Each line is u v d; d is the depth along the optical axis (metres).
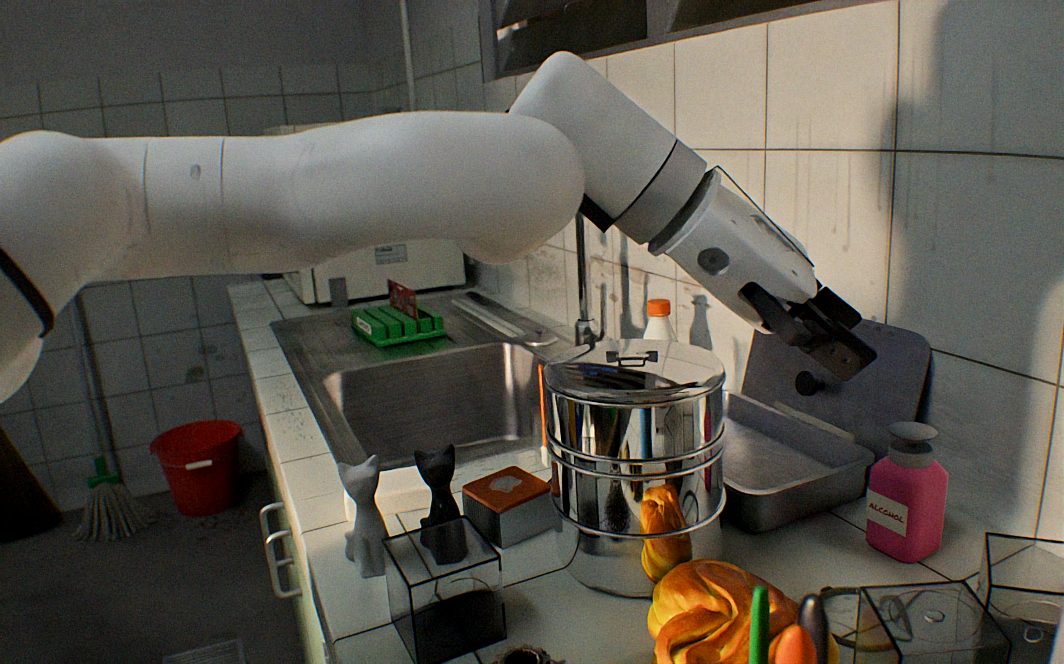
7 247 0.348
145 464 2.778
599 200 0.525
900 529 0.683
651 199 0.512
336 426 1.090
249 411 2.900
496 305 1.779
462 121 0.431
